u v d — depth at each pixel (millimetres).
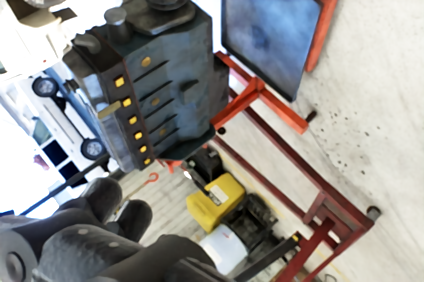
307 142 2691
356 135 2222
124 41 1301
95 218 138
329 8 1599
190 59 1467
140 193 4818
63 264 82
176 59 1449
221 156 4313
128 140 1617
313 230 3066
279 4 1799
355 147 2297
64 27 6734
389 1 1547
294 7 1733
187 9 1350
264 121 2724
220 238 3989
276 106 2385
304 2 1667
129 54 1285
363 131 2152
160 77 1491
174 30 1345
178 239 86
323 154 2622
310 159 2801
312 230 3082
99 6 4497
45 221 94
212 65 1665
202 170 4834
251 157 3649
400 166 2087
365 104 2010
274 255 2622
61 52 4686
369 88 1919
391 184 2241
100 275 71
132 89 1413
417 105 1750
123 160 1764
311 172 2582
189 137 1965
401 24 1566
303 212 3141
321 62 2080
